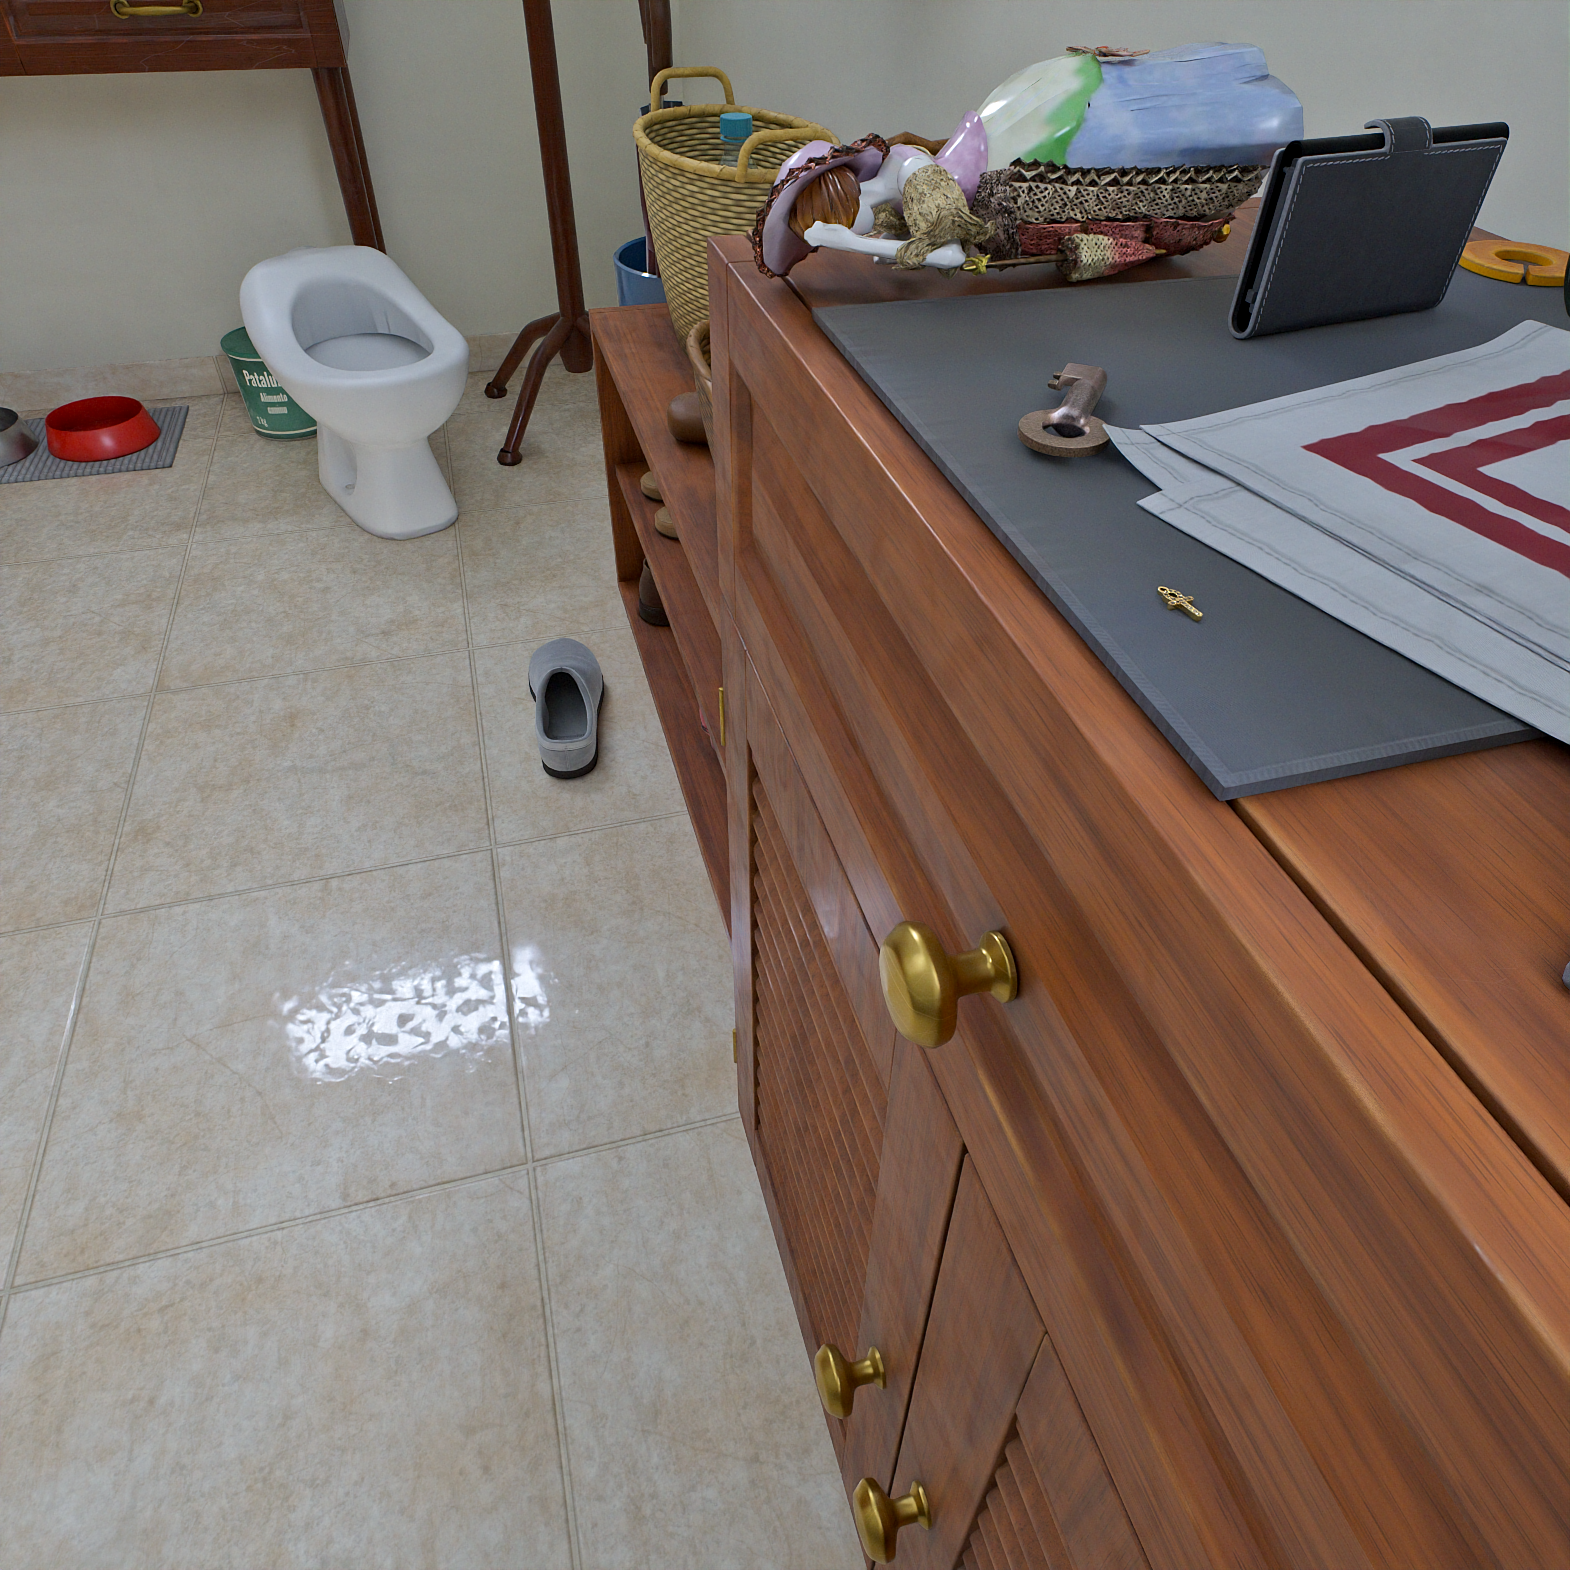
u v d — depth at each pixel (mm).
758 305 432
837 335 392
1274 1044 187
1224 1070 204
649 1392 860
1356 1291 177
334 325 1802
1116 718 238
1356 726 228
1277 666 244
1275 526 287
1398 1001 184
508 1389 860
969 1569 466
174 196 2046
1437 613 257
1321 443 321
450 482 1999
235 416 2195
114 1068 1070
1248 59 430
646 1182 991
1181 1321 239
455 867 1279
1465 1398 158
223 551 1803
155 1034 1100
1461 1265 154
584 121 2150
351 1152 1008
